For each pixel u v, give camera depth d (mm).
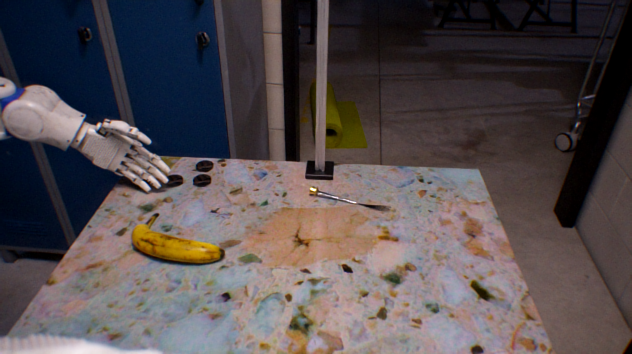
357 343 677
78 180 1602
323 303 737
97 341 674
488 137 2786
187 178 1017
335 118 2636
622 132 1778
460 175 1040
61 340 257
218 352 662
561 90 3370
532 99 3237
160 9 1247
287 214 919
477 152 2641
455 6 5261
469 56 3929
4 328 1624
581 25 4712
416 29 4533
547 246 2004
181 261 798
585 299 1764
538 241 2030
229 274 785
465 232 881
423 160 2564
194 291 754
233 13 1341
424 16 4911
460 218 915
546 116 3024
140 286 761
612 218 1807
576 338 1620
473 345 676
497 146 2699
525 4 5373
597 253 1899
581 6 5330
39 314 712
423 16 4911
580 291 1797
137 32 1289
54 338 257
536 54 3990
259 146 1827
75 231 1739
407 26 4611
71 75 1382
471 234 877
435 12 4996
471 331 696
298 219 907
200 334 686
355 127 2855
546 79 3536
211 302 735
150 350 181
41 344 235
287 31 1741
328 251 834
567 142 2606
